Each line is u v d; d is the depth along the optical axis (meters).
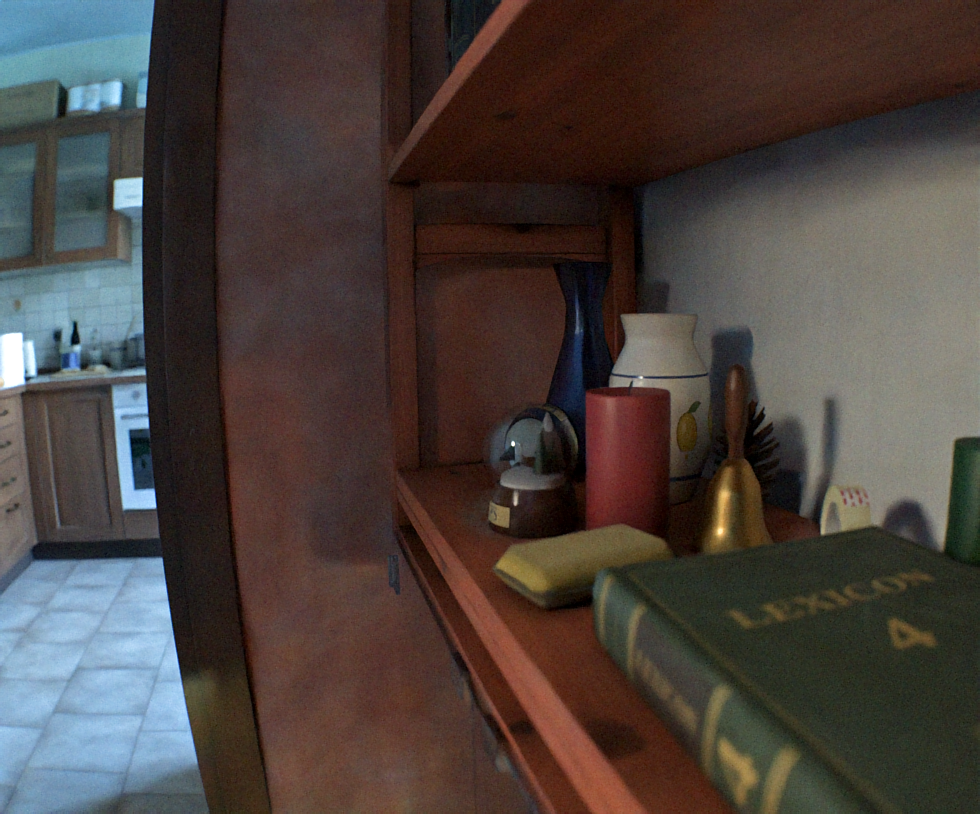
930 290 0.442
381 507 0.928
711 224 0.730
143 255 0.821
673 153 0.649
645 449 0.519
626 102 0.481
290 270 0.869
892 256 0.478
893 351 0.486
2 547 2.766
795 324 0.606
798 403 0.609
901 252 0.467
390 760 0.968
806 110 0.464
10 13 2.879
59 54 3.499
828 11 0.285
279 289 0.868
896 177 0.462
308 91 0.848
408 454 0.832
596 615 0.370
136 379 3.272
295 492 0.899
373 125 0.873
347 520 0.919
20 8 2.863
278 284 0.867
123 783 1.613
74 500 3.287
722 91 0.440
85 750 1.733
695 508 0.628
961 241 0.406
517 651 0.382
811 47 0.337
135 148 3.411
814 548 0.377
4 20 2.935
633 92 0.456
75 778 1.590
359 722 0.951
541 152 0.657
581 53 0.381
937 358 0.440
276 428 0.885
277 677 0.916
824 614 0.291
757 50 0.354
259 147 0.842
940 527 0.441
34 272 3.585
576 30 0.344
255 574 0.896
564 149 0.644
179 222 0.815
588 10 0.316
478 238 0.839
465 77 0.430
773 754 0.200
